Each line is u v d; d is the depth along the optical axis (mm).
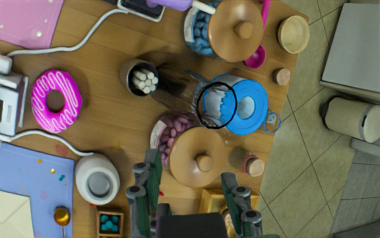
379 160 3027
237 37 536
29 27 337
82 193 417
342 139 2535
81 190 415
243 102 670
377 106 2143
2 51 301
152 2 439
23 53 329
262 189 2007
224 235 119
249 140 747
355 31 2085
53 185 400
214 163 542
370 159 2902
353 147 2614
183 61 591
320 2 2100
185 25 549
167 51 561
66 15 393
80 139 447
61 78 382
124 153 520
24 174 349
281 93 797
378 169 3047
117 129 504
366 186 2945
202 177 526
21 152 346
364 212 3020
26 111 355
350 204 2803
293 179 2205
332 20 2216
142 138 547
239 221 217
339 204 2675
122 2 464
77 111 417
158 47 546
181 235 114
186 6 436
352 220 2887
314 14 2081
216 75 654
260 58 710
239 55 546
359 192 2875
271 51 751
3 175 310
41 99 358
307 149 2258
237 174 735
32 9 335
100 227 475
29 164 359
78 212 444
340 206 2693
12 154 329
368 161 2883
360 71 1992
